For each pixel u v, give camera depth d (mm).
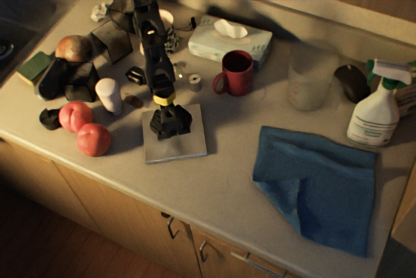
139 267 1989
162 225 1418
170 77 1152
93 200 1566
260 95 1294
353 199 1117
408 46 1223
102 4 1458
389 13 786
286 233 1087
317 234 1077
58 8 1514
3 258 2044
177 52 1392
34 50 1427
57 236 2082
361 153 1177
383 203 1111
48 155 1247
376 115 1084
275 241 1079
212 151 1211
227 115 1266
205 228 1118
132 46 1414
